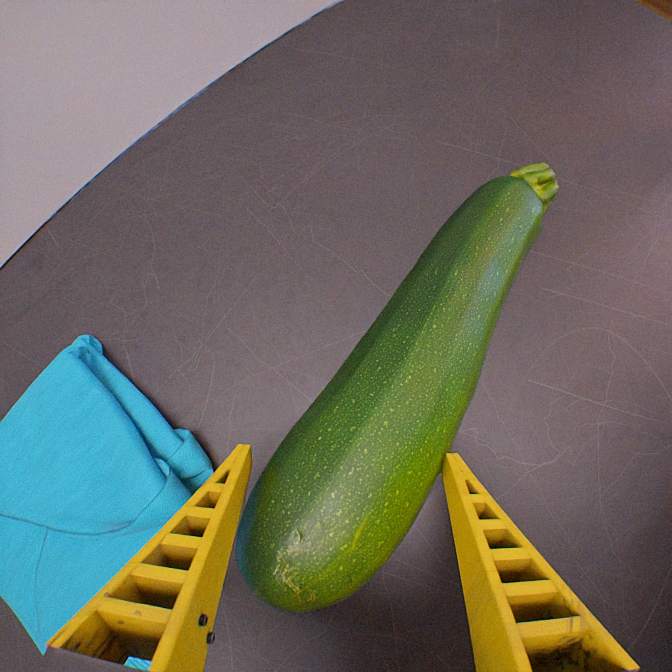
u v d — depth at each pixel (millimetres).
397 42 239
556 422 155
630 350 161
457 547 101
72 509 138
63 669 51
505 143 203
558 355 164
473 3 250
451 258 142
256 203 204
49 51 156
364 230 192
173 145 225
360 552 102
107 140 215
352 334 176
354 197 199
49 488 143
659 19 237
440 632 132
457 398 125
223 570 92
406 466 111
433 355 125
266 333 179
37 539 143
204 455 155
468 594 87
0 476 148
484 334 135
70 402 154
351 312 179
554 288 174
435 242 153
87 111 193
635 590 128
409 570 142
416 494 113
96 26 165
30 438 151
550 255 179
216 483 104
